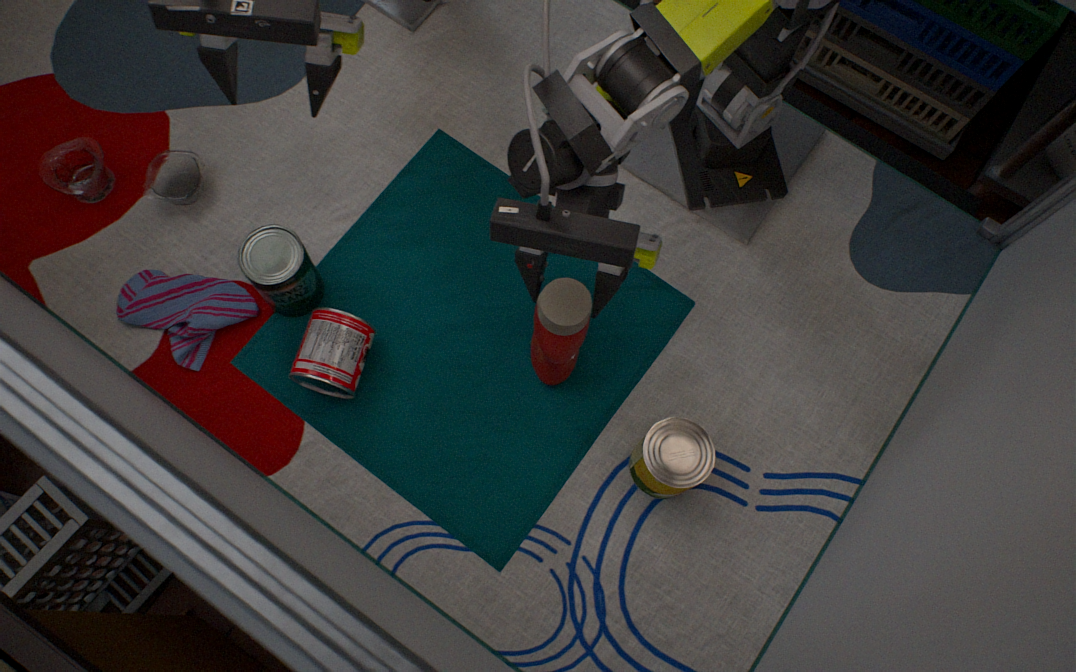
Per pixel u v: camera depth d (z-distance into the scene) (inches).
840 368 39.52
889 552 30.16
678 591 36.35
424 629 24.98
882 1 66.67
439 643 24.23
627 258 27.33
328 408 38.23
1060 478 22.47
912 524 29.86
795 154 42.23
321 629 11.24
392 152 42.17
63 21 43.89
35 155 41.57
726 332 39.88
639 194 41.88
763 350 39.67
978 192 72.29
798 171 42.52
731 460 38.09
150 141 41.97
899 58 67.93
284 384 38.49
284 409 38.19
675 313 40.05
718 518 37.32
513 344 39.37
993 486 25.87
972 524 25.54
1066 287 30.66
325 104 42.86
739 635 35.89
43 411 11.99
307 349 36.16
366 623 11.14
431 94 43.21
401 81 43.39
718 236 41.33
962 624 22.32
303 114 42.66
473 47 44.11
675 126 42.09
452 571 36.33
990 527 24.35
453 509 37.07
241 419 38.00
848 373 39.46
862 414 38.90
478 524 36.91
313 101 31.53
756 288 40.58
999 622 20.75
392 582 33.57
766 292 40.54
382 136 42.42
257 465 37.41
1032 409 26.79
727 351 39.61
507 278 40.33
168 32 43.87
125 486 11.54
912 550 28.42
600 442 38.16
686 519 37.26
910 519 30.33
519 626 35.74
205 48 30.20
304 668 10.92
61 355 25.08
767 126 39.26
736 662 35.56
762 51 33.18
